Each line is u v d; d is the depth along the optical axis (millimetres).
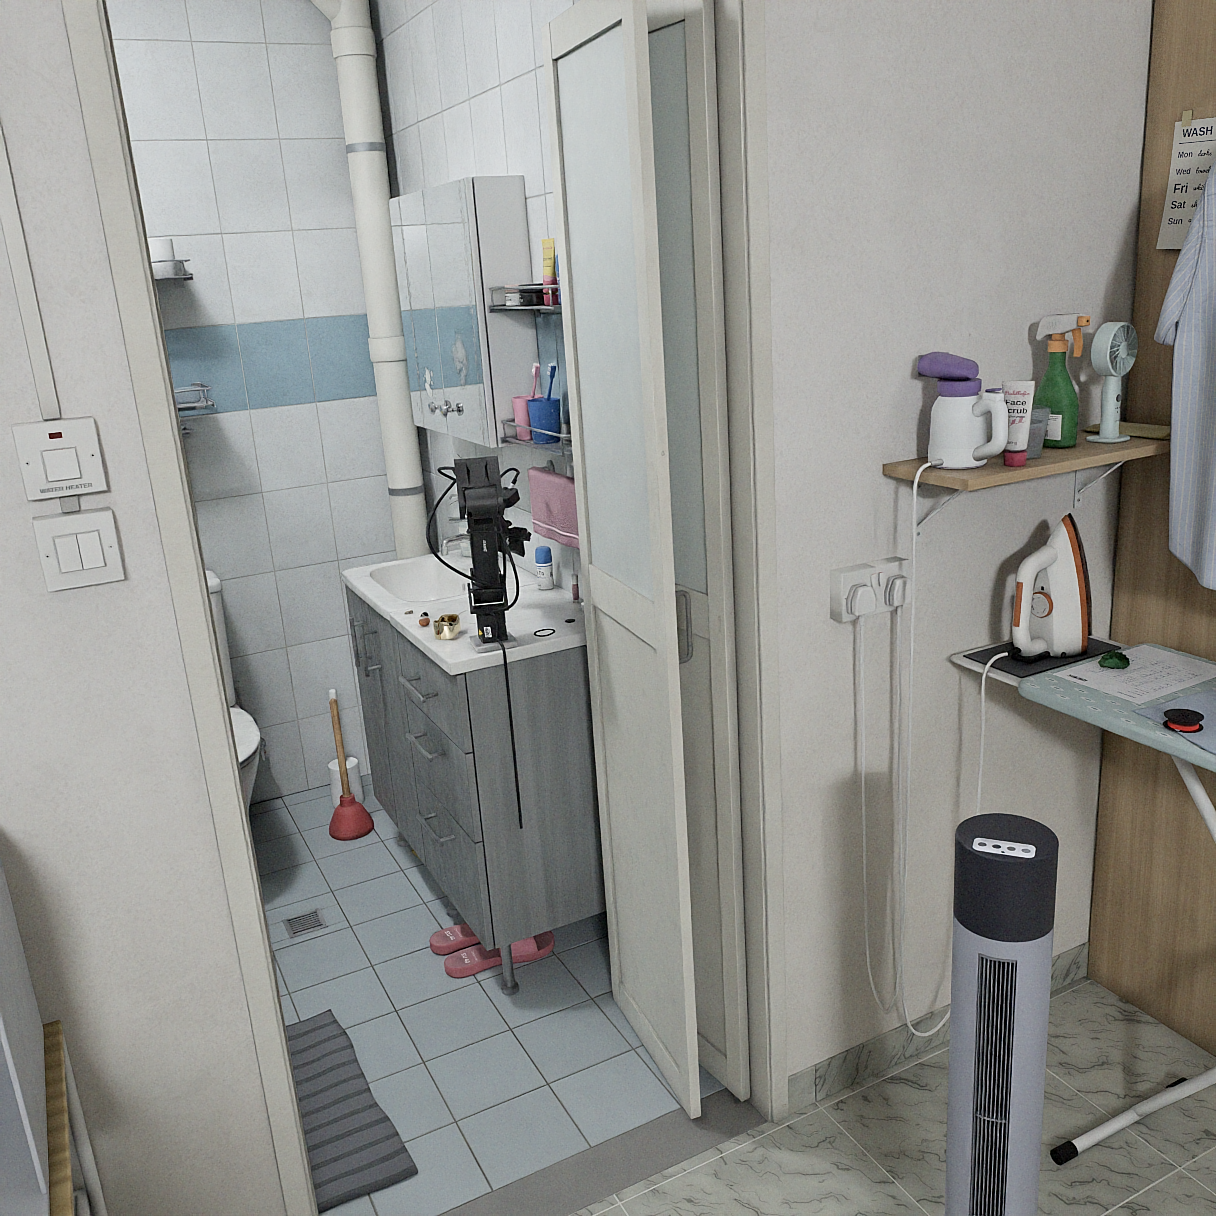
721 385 1771
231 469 3326
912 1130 2089
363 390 3453
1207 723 1661
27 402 1284
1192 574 2065
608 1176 2031
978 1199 1405
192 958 1529
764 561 1810
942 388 1792
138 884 1471
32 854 1401
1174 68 1914
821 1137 2087
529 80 2383
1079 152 1935
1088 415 2095
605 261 1848
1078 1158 2001
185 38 3015
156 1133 1563
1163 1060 2223
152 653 1412
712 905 2117
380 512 3567
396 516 3481
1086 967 2484
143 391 1328
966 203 1846
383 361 3329
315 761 3658
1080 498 2131
